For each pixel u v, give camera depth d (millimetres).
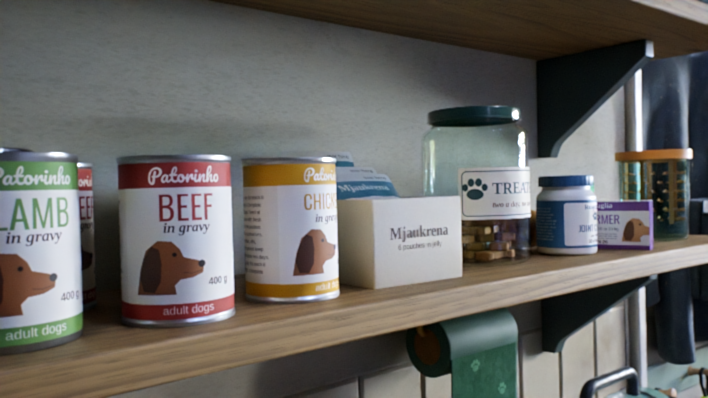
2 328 346
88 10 567
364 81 772
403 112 813
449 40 838
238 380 661
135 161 406
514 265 669
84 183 476
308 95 719
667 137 1336
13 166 348
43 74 544
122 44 586
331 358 738
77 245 384
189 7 628
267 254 478
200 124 635
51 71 548
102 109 575
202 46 636
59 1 552
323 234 487
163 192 403
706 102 1454
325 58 734
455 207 590
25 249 351
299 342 432
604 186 1124
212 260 417
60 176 368
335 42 743
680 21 778
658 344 1409
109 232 578
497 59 935
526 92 980
